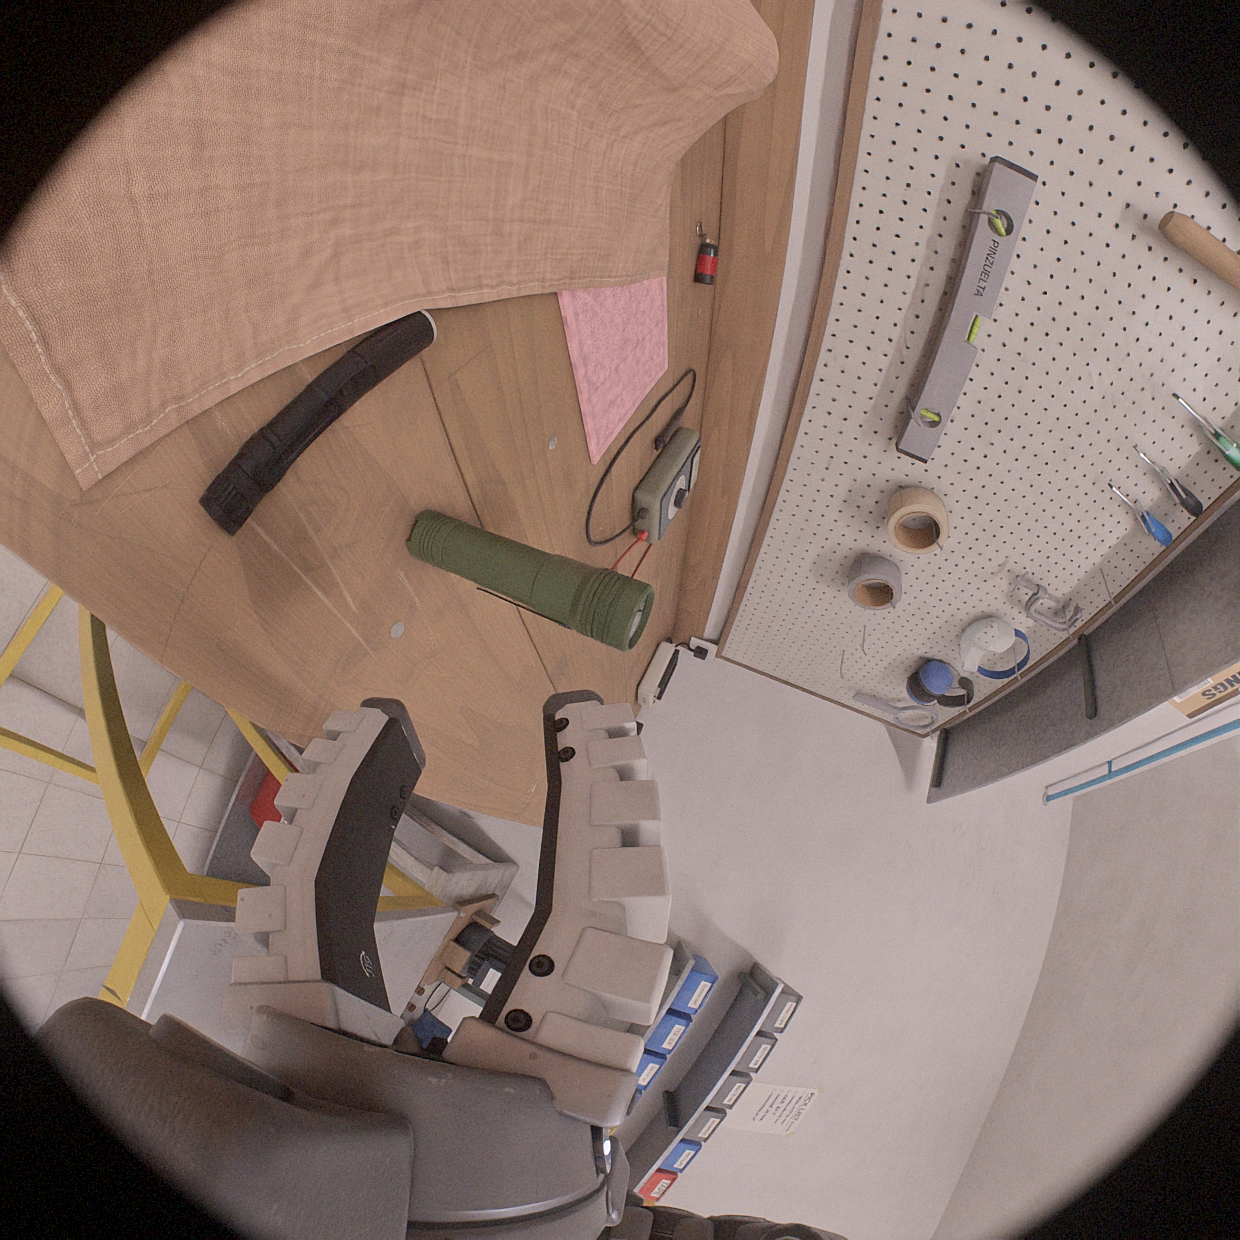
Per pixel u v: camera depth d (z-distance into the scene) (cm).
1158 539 25.5
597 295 23.8
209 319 5.3
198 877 9.9
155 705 50.0
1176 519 22.9
